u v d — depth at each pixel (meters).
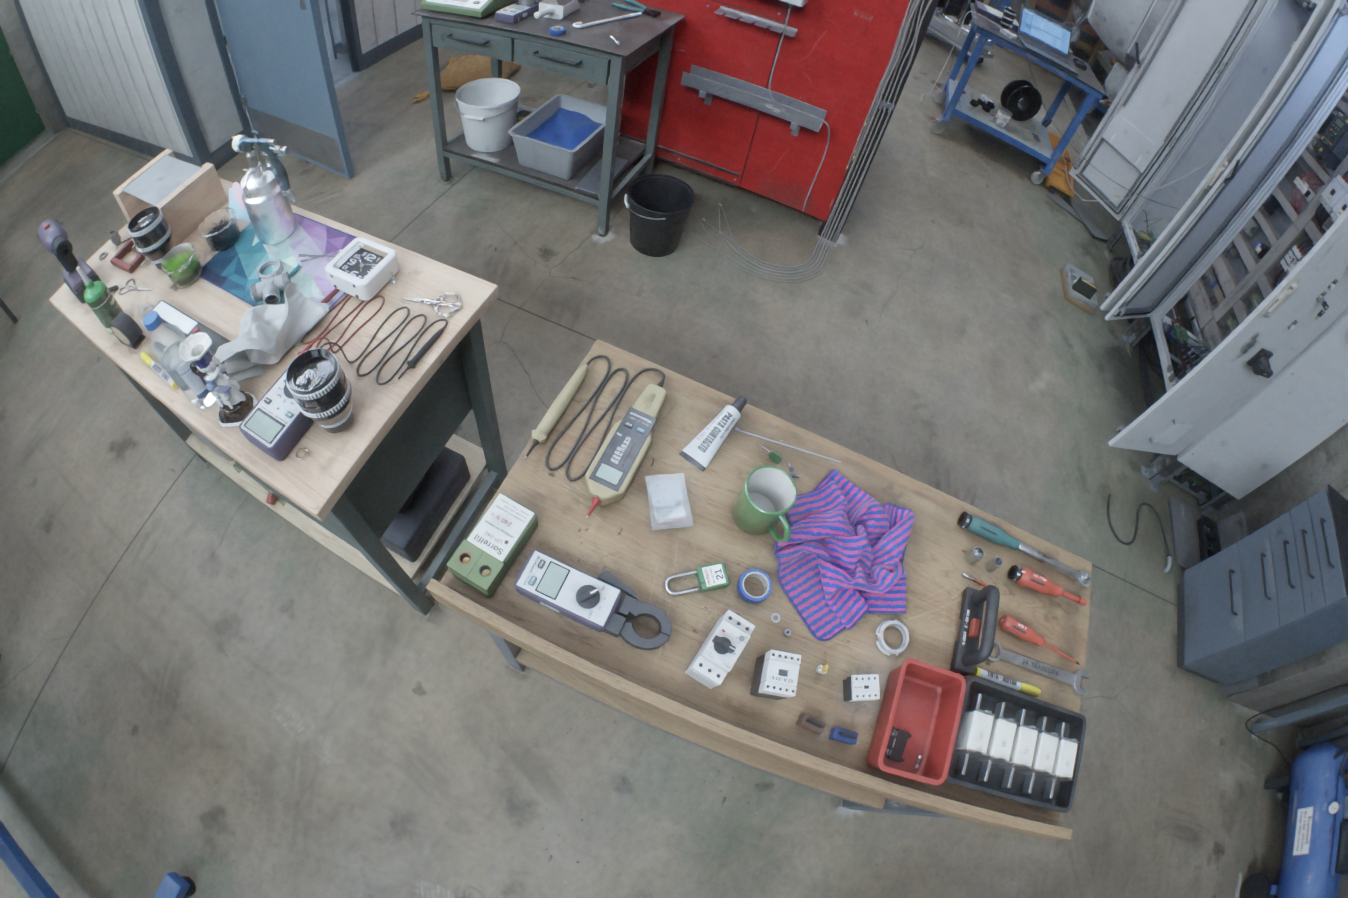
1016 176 3.429
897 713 0.778
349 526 0.964
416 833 1.196
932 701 0.791
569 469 0.947
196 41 1.970
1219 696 1.552
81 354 1.787
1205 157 2.387
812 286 2.433
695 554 0.894
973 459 2.048
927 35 4.980
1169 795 1.337
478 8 1.770
